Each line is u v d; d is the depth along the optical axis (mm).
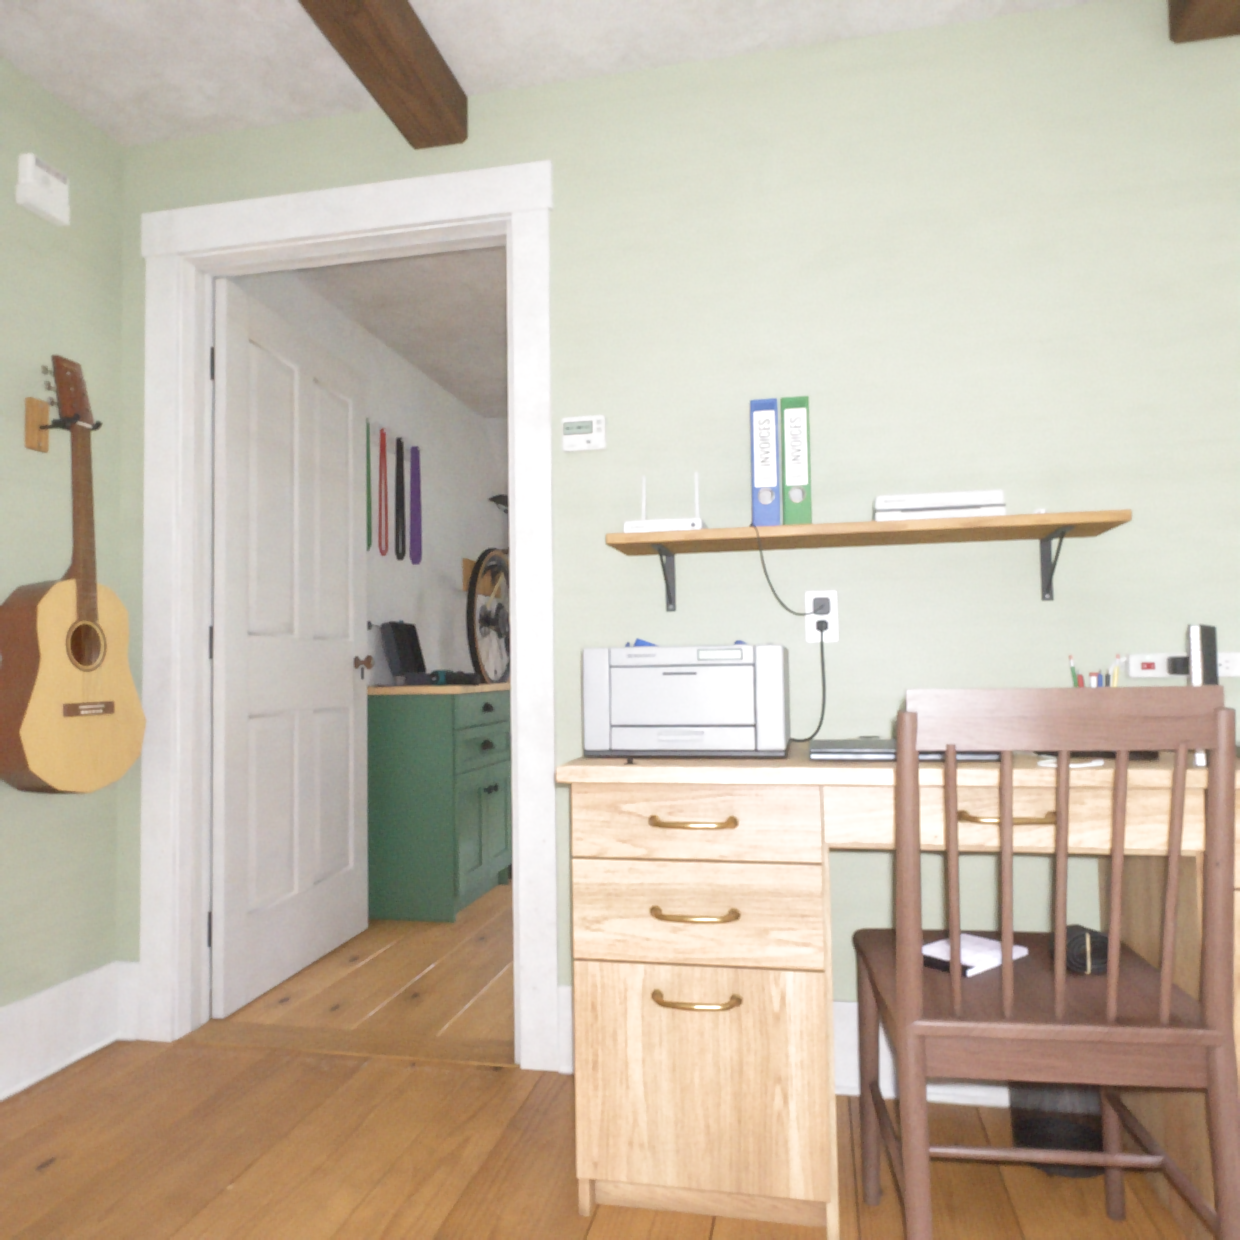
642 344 2190
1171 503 1942
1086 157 2005
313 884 2976
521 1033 2159
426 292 3496
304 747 2933
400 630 4079
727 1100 1509
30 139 2208
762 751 1635
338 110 2360
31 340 2196
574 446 2188
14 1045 2079
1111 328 1980
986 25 2059
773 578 2104
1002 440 2015
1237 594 1909
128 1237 1530
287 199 2373
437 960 2981
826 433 2093
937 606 2028
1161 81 1980
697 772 1522
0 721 1975
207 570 2527
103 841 2378
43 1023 2157
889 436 2065
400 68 2006
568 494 2211
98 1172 1733
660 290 2186
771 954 1504
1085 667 1962
